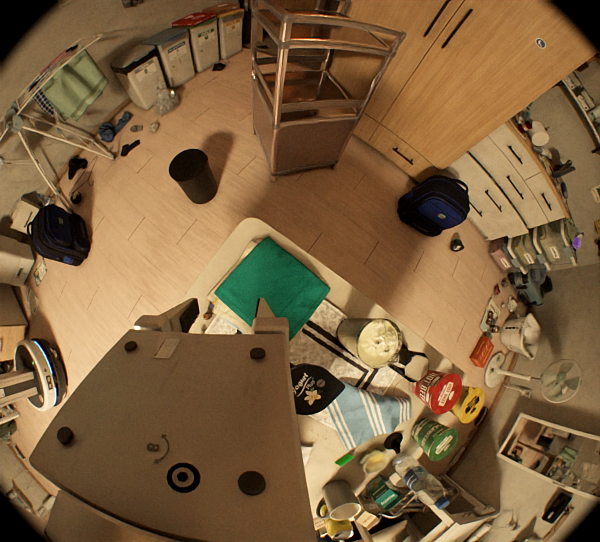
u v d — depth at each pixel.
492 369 1.294
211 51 1.105
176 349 0.076
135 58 0.651
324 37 0.404
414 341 0.474
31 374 0.531
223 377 0.065
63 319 0.887
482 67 0.420
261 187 1.205
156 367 0.064
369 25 0.332
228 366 0.071
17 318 0.671
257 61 0.691
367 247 1.263
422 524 0.869
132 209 1.063
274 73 0.792
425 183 1.057
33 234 0.555
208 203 1.146
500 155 0.817
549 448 0.496
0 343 0.432
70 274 0.935
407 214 1.221
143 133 1.119
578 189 0.651
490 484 0.744
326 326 0.441
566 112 0.372
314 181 1.261
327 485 0.388
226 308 0.404
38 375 0.580
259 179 1.209
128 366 0.061
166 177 1.120
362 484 0.409
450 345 1.290
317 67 1.445
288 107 0.673
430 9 0.303
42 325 0.828
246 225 0.444
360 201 1.294
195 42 0.906
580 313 0.852
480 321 1.363
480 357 1.235
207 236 1.125
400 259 1.291
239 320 0.406
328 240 1.229
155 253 1.066
